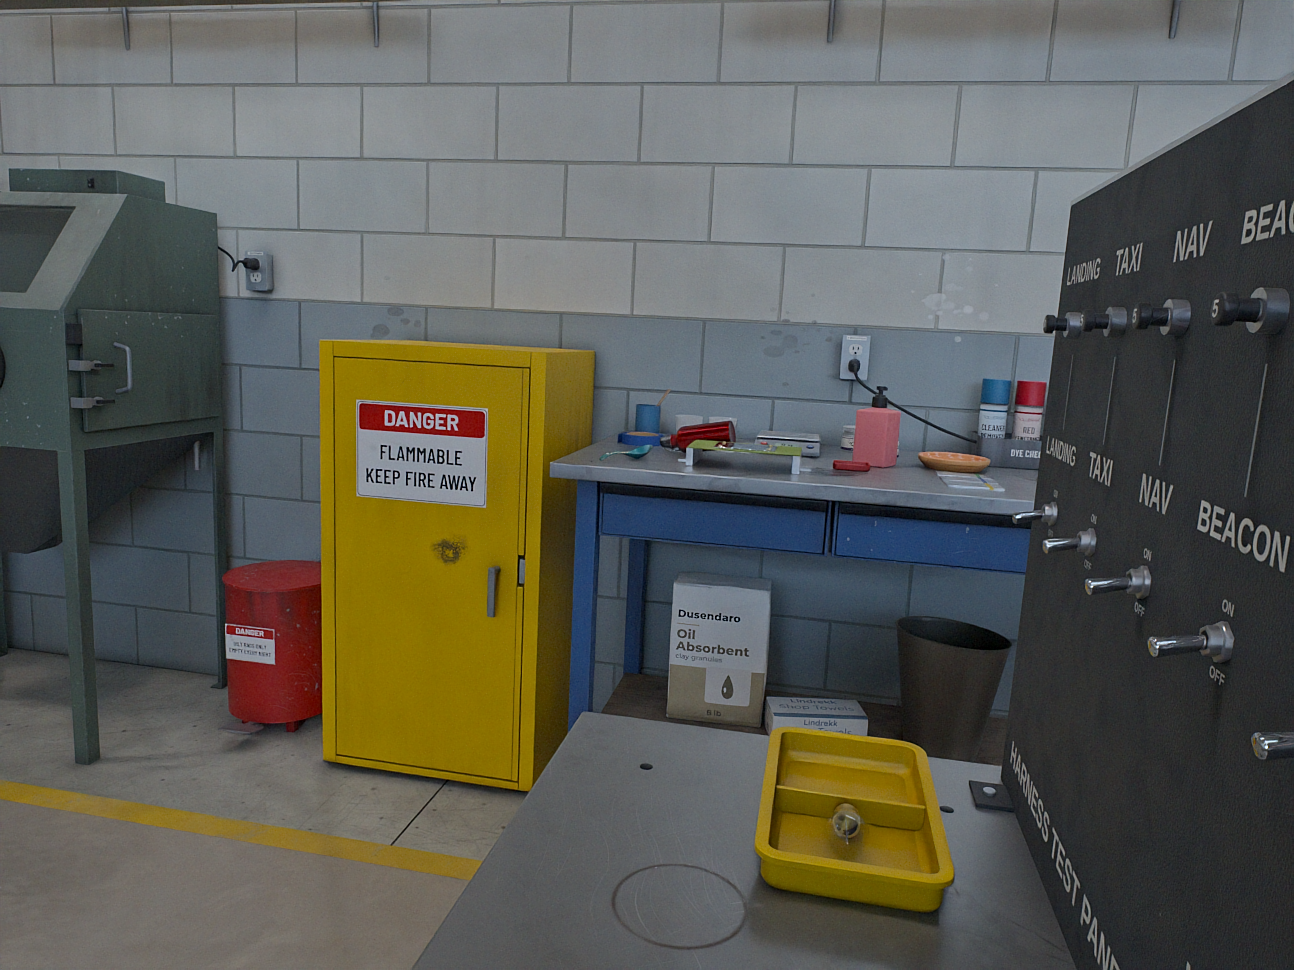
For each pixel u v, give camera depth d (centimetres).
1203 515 31.1
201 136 267.3
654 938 41.4
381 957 168.4
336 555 227.8
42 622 305.6
